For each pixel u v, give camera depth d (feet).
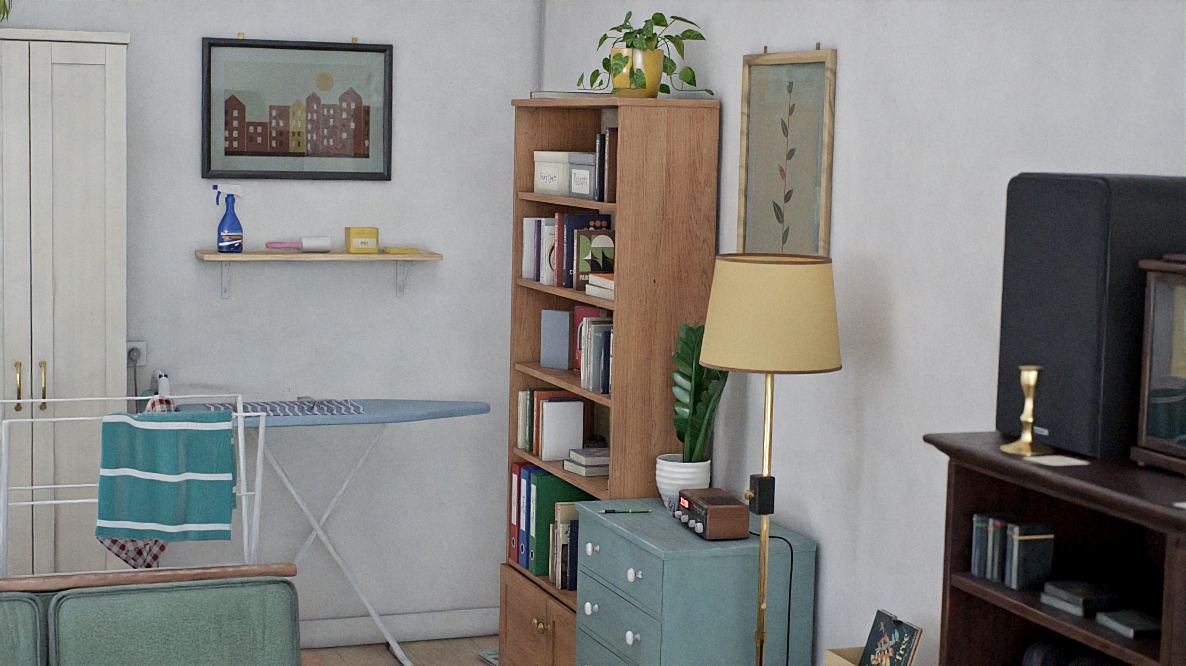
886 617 13.834
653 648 15.345
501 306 22.055
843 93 15.074
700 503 15.590
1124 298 10.173
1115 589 10.700
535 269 19.367
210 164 20.665
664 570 15.121
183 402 20.896
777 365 14.009
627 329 17.101
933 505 13.873
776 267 14.026
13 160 18.169
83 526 18.800
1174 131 11.232
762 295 14.036
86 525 18.809
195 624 13.723
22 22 19.881
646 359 17.197
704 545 15.288
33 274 18.347
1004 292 10.870
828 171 15.251
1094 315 10.139
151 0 20.312
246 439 21.184
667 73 17.288
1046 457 10.227
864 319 14.806
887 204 14.442
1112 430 10.237
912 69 14.064
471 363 22.003
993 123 13.053
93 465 18.769
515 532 19.848
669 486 16.646
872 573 14.745
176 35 20.442
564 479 18.489
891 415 14.432
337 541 21.677
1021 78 12.726
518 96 21.850
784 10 16.032
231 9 20.614
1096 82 11.943
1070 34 12.196
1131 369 10.243
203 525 14.600
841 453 15.194
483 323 22.001
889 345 14.445
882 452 14.570
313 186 21.137
